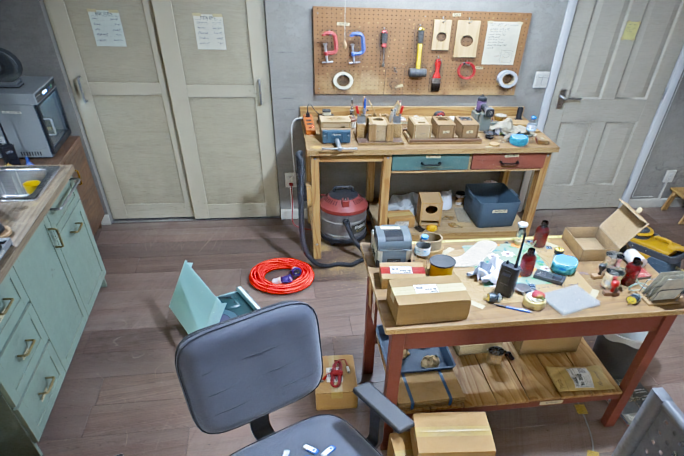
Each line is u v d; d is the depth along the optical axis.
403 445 2.189
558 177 4.265
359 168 3.927
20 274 2.190
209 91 3.421
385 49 3.381
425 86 3.577
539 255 2.326
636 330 2.160
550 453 2.457
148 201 3.899
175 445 2.385
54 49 3.112
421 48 3.363
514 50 3.513
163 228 3.893
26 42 3.066
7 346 2.048
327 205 3.613
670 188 4.463
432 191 4.157
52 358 2.425
